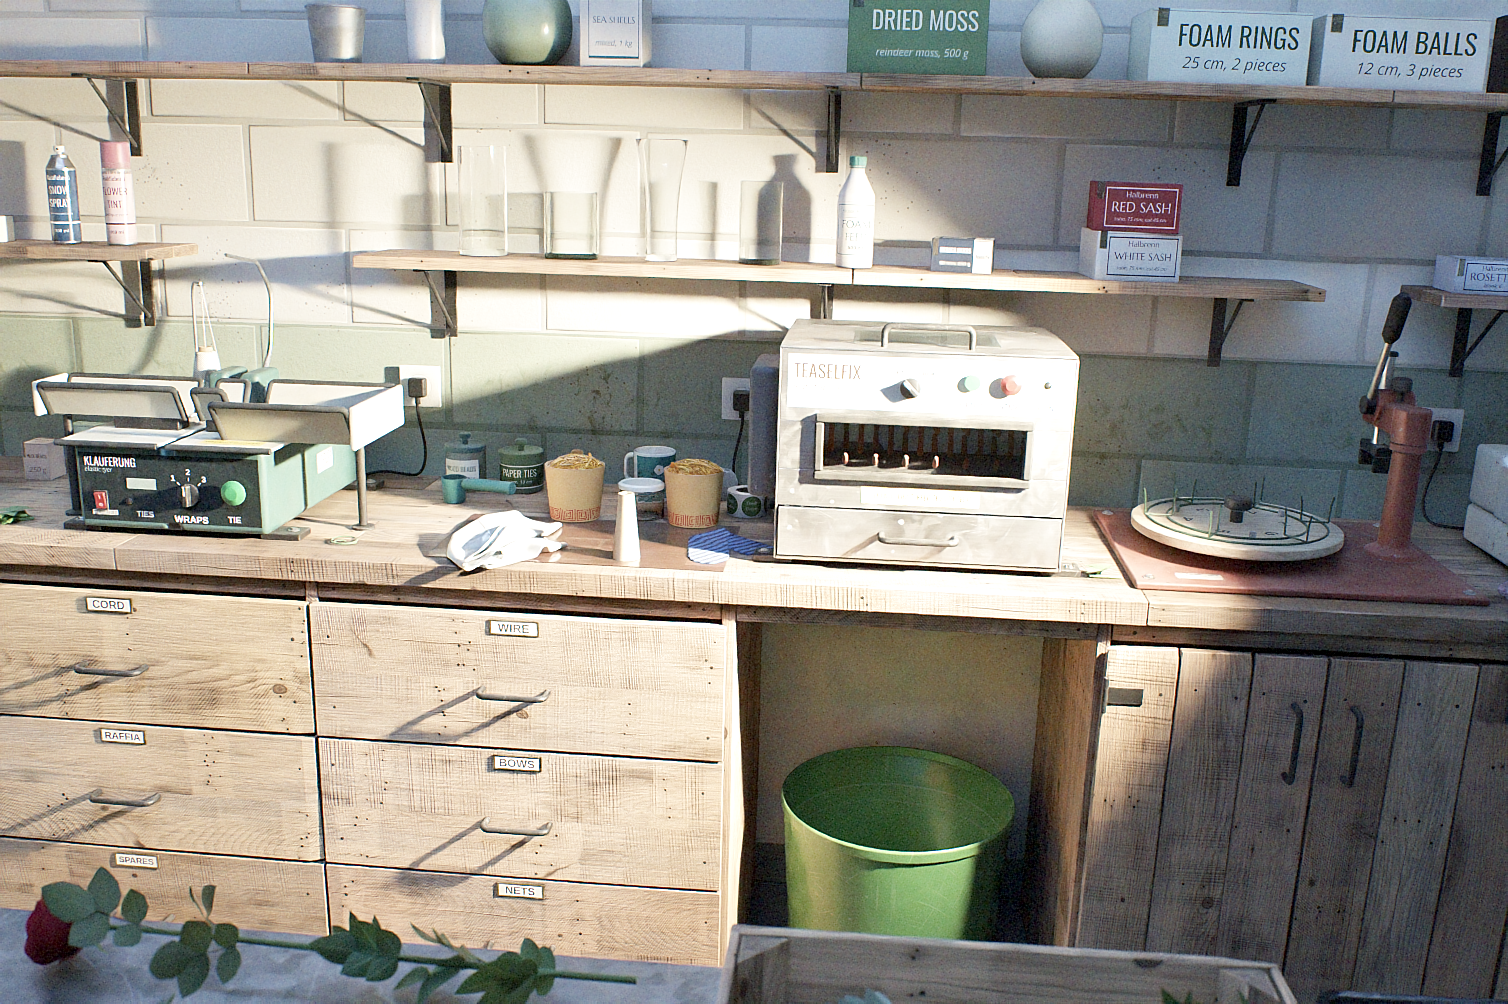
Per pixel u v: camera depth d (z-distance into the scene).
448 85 2.547
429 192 2.637
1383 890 2.173
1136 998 1.021
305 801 2.302
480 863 2.303
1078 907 2.248
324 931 2.366
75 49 2.625
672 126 2.566
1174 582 2.138
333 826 2.310
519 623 2.181
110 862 2.369
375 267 2.458
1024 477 2.134
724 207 2.596
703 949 2.308
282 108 2.620
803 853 2.422
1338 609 2.071
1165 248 2.355
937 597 2.111
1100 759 2.157
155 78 2.593
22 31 2.624
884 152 2.544
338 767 2.280
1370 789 2.130
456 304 2.668
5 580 2.442
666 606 2.175
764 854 2.941
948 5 2.270
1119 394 2.622
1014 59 2.481
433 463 2.779
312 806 2.304
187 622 2.235
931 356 2.110
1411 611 2.070
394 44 2.571
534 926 2.325
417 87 2.587
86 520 2.279
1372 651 2.094
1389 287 2.526
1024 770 2.809
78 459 2.253
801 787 2.637
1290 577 2.181
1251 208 2.512
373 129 2.615
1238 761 2.138
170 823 2.337
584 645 2.183
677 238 2.620
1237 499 2.304
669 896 2.287
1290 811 2.152
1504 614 2.067
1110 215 2.350
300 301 2.715
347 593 2.217
